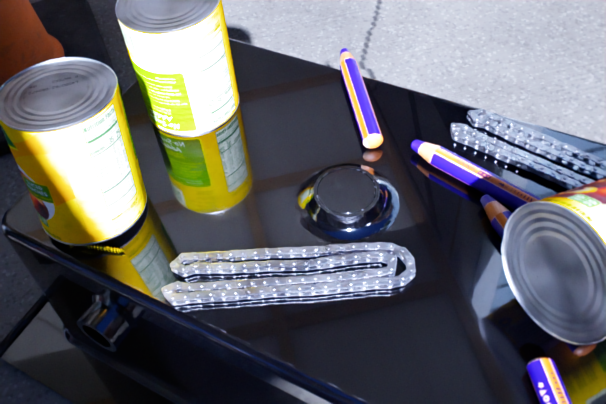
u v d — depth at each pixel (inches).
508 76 30.20
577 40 31.37
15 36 29.87
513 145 18.87
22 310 24.45
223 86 19.85
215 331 15.90
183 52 18.17
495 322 15.31
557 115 28.26
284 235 17.58
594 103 28.51
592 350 14.63
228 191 18.81
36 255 18.49
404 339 15.26
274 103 21.08
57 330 23.54
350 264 16.69
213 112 20.11
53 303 21.27
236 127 20.52
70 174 15.99
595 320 12.81
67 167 15.83
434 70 30.99
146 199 18.76
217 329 15.92
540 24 32.45
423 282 16.20
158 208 18.65
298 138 19.93
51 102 15.83
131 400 21.52
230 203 18.50
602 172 17.57
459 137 19.20
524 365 14.56
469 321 15.39
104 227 17.42
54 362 22.71
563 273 13.29
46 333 23.50
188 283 16.56
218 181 19.10
